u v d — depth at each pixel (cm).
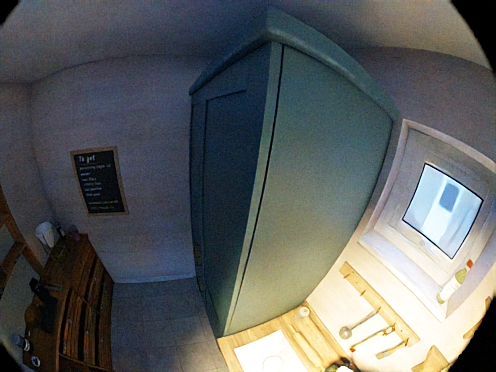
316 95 21.6
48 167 74.0
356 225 54.5
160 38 57.8
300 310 72.7
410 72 23.3
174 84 96.0
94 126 84.2
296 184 28.1
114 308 116.0
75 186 92.8
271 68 17.6
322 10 26.4
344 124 26.7
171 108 103.1
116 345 76.7
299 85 19.9
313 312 72.8
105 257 129.9
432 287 19.8
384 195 48.2
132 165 108.9
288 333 65.5
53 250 75.9
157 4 28.4
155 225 138.1
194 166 95.6
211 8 35.8
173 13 36.6
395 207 49.4
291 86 19.6
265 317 67.3
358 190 41.0
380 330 30.8
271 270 39.6
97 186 101.5
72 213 98.5
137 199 121.5
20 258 31.7
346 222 47.1
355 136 29.7
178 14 37.9
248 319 58.3
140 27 41.9
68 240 94.0
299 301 77.2
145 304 135.9
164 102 99.2
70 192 92.0
